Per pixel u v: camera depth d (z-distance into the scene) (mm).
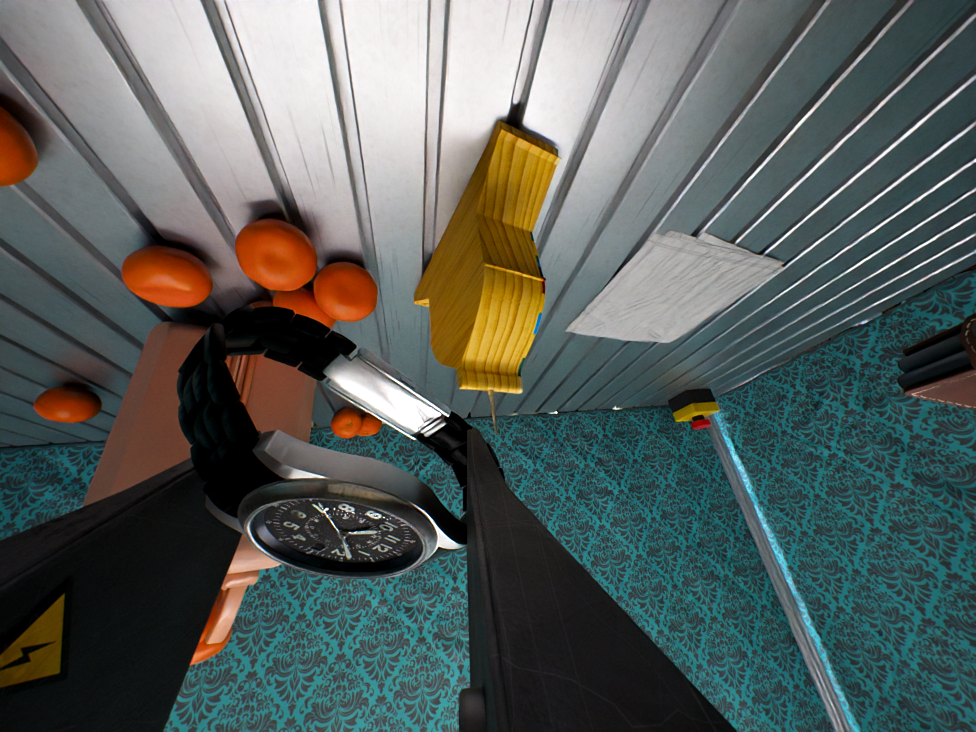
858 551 592
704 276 395
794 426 687
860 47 216
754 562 736
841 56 215
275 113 202
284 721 493
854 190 314
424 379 581
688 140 251
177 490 64
